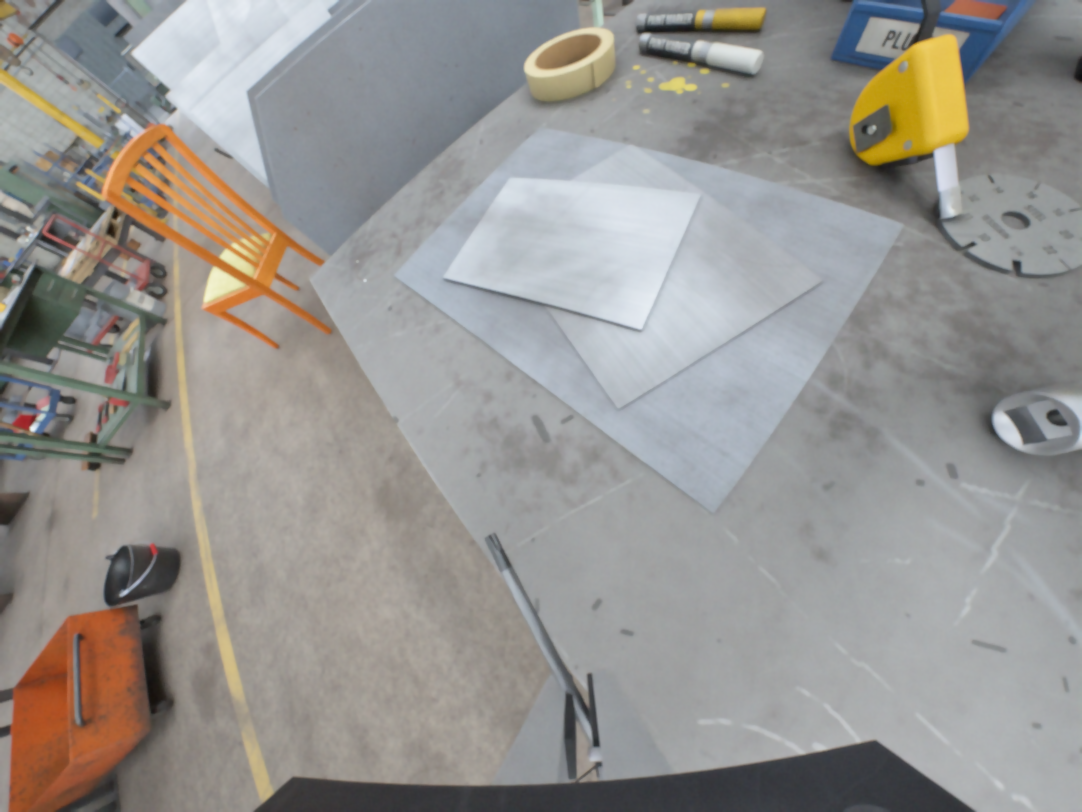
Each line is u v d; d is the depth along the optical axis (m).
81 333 3.657
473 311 0.236
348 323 0.282
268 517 1.397
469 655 0.943
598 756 0.060
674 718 0.125
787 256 0.176
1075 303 0.122
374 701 0.975
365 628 1.073
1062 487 0.106
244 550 1.380
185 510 1.629
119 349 2.369
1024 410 0.114
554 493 0.176
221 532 1.471
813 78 0.218
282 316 1.929
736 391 0.162
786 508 0.139
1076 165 0.139
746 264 0.182
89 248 2.703
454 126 0.435
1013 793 0.082
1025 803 0.080
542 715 0.070
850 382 0.147
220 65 0.338
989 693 0.094
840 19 0.232
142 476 1.915
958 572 0.110
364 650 1.046
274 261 1.408
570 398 0.190
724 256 0.188
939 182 0.147
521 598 0.093
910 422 0.133
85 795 1.056
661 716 0.127
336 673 1.047
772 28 0.253
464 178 0.305
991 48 0.154
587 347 0.196
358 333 0.273
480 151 0.314
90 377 3.006
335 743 0.962
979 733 0.091
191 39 0.388
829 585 0.124
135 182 0.882
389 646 1.026
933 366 0.137
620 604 0.148
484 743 0.843
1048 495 0.107
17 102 7.495
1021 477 0.112
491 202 0.275
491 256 0.245
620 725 0.062
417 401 0.226
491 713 0.867
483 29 0.369
